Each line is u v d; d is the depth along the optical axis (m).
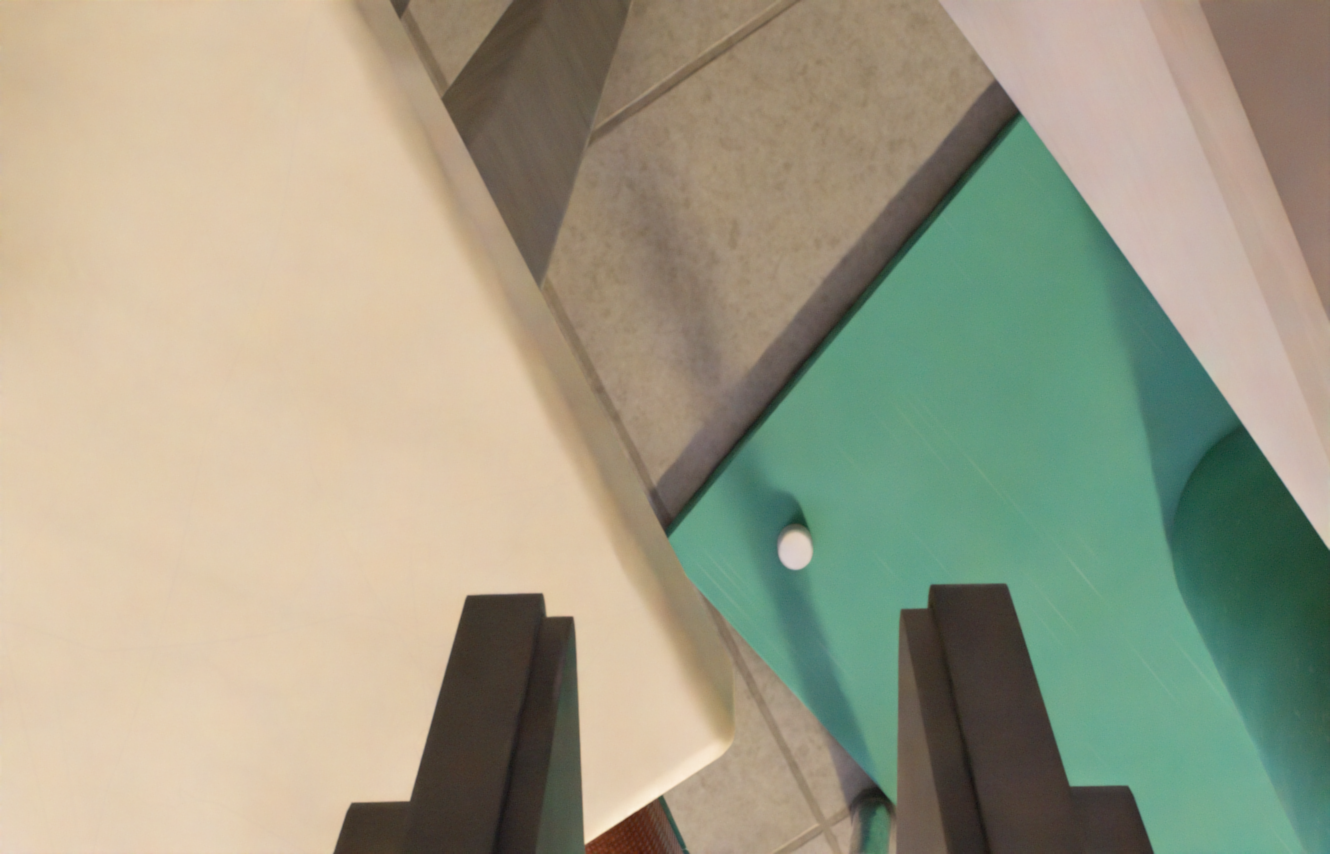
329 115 0.308
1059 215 1.035
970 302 1.051
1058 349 1.060
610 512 0.332
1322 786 0.821
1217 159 0.182
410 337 0.321
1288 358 0.196
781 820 1.163
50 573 0.333
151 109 0.307
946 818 0.114
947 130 1.032
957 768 0.119
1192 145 0.195
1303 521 0.955
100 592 0.334
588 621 0.338
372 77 0.307
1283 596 0.921
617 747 0.345
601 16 0.802
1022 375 1.064
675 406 1.080
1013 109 1.028
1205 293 0.247
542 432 0.327
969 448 1.078
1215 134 0.176
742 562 1.098
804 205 1.044
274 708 0.342
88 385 0.322
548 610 0.337
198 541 0.332
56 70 0.304
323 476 0.328
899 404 1.069
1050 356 1.061
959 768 0.119
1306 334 0.176
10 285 0.316
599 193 1.040
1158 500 1.089
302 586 0.335
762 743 1.147
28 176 0.310
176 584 0.334
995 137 1.033
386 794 0.348
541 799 0.117
